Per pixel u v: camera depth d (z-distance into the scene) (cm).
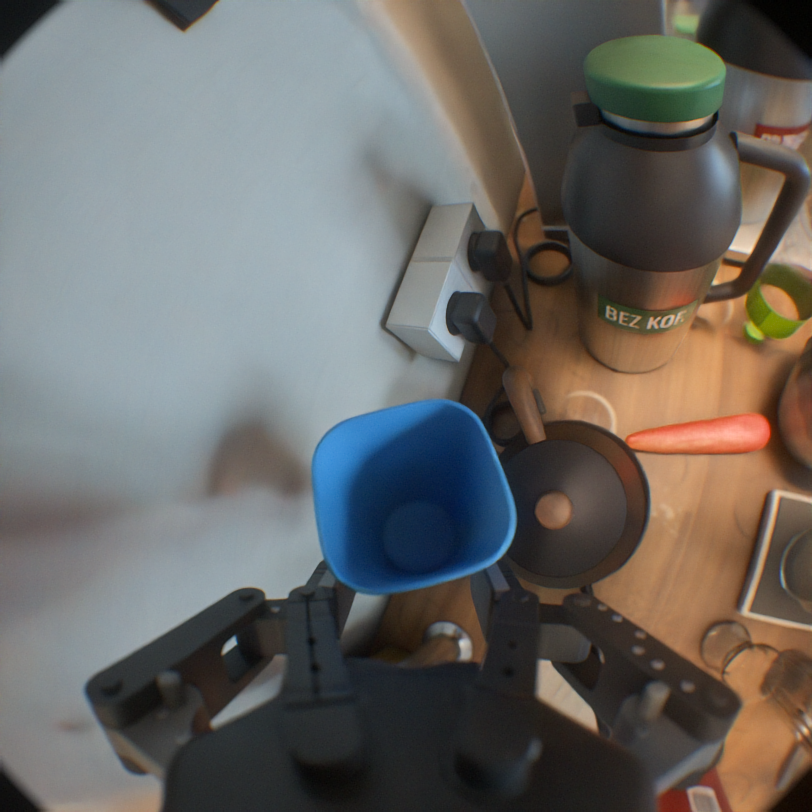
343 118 17.5
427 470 16.6
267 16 10.3
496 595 9.6
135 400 13.0
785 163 8.4
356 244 22.3
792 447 19.5
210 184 12.8
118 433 12.5
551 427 24.4
